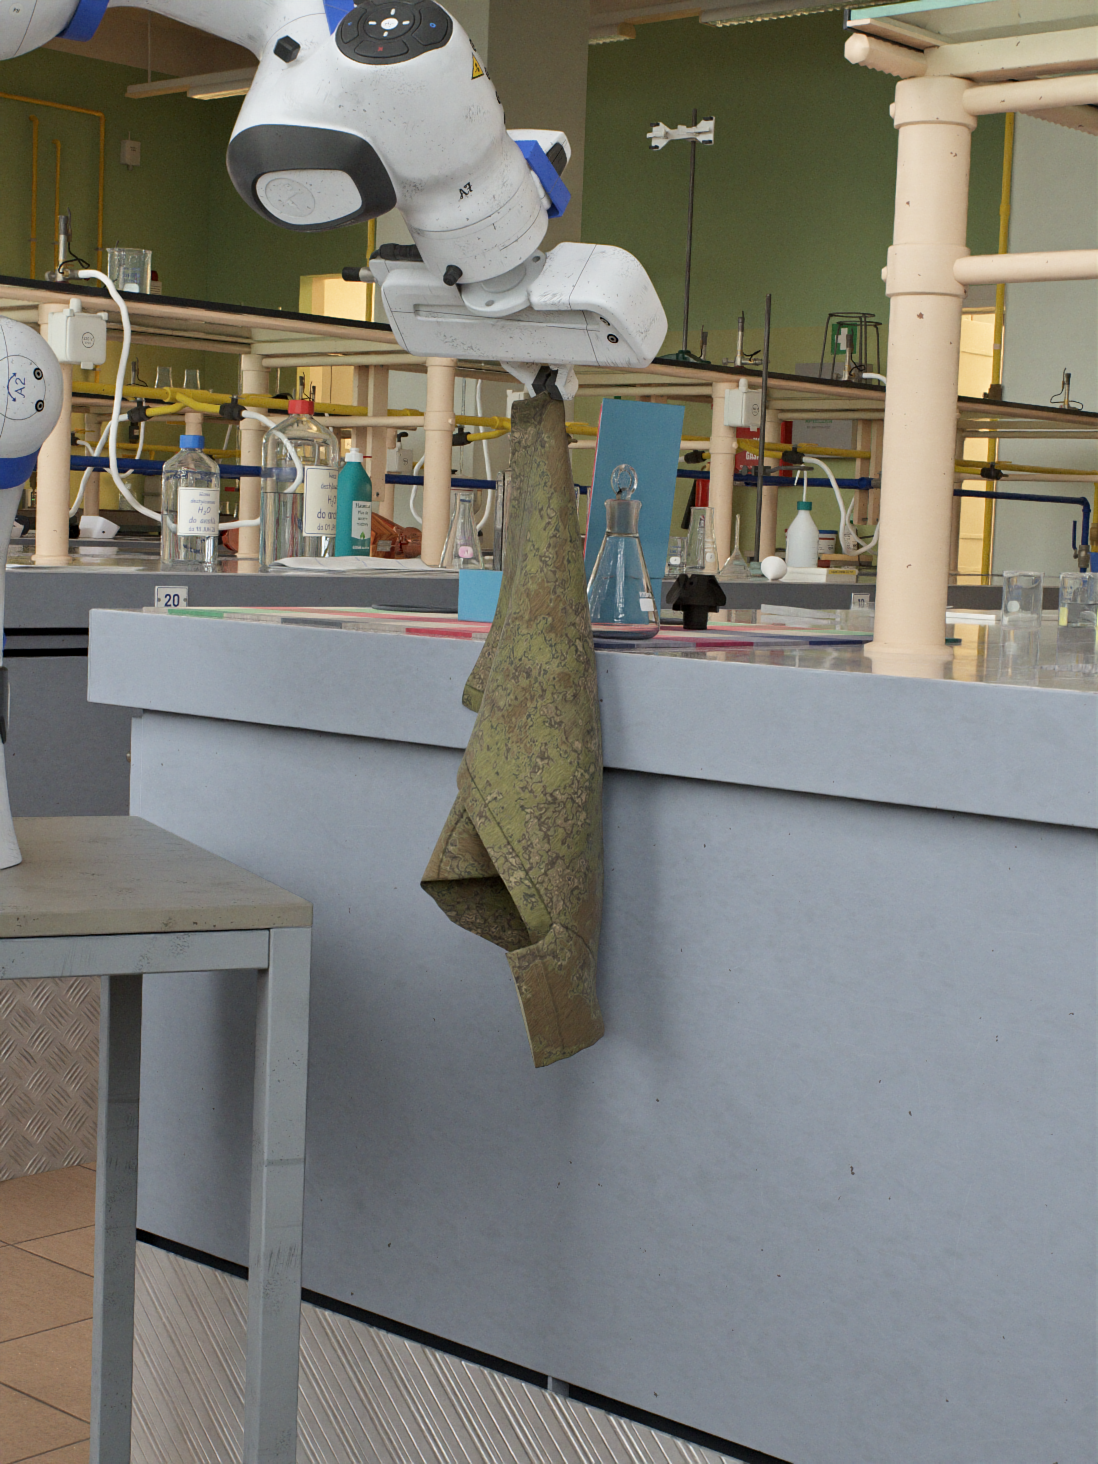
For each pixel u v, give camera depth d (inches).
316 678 74.25
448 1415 72.85
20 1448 96.24
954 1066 60.22
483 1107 71.44
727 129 467.76
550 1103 69.60
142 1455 83.15
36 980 134.93
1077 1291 58.08
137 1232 83.37
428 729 71.01
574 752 64.72
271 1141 62.04
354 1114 75.28
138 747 82.23
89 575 134.10
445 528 190.05
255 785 77.93
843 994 62.45
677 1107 66.37
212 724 79.28
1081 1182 57.90
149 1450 82.87
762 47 461.37
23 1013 134.45
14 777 132.65
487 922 68.18
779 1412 64.35
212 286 573.63
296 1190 62.45
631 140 484.26
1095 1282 57.74
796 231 457.48
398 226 381.10
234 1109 79.21
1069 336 301.01
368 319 384.74
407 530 228.80
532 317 62.84
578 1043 64.38
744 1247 64.95
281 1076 61.99
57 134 539.24
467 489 336.64
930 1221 60.87
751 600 180.09
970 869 59.70
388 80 56.26
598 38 418.60
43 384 62.46
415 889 73.07
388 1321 75.93
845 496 451.99
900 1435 61.72
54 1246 122.81
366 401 200.16
